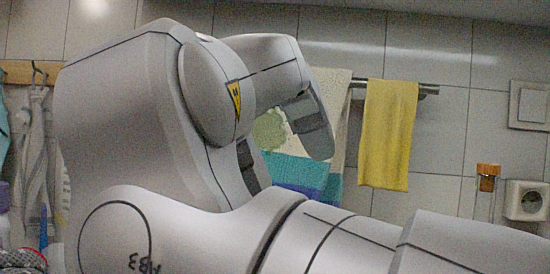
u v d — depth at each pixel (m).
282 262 0.100
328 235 0.105
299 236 0.105
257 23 0.761
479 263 0.093
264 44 0.204
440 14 0.717
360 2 0.704
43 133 0.782
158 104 0.119
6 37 0.824
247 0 0.753
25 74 0.804
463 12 0.686
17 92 0.822
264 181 0.217
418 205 0.734
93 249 0.111
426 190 0.732
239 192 0.143
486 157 0.718
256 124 0.693
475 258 0.094
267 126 0.691
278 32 0.757
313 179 0.686
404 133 0.669
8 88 0.825
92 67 0.128
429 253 0.095
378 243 0.103
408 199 0.736
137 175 0.122
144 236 0.108
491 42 0.713
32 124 0.766
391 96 0.670
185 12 0.776
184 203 0.113
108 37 0.795
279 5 0.755
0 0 0.825
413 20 0.729
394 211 0.739
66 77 0.131
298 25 0.752
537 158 0.707
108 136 0.123
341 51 0.744
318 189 0.681
